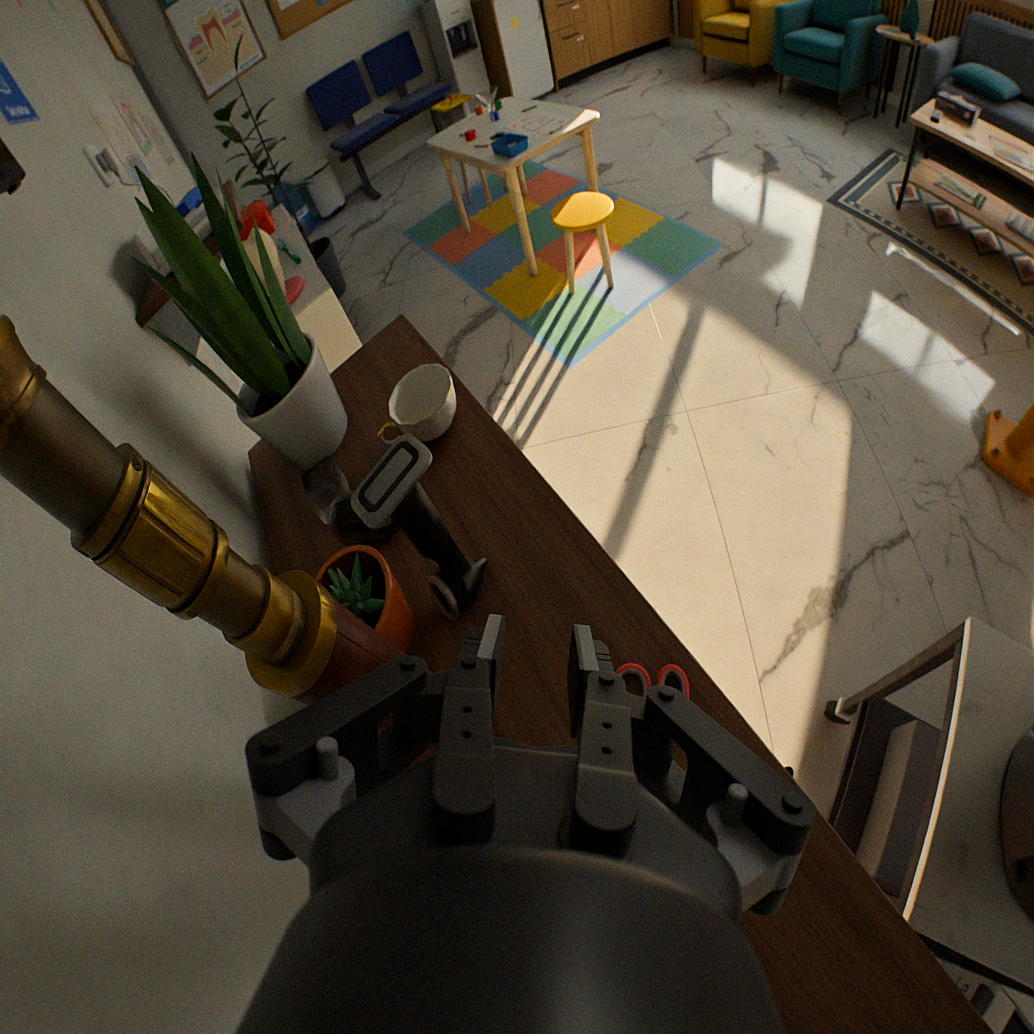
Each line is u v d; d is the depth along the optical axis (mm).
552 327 1750
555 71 3199
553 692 413
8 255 249
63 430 91
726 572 1143
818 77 2238
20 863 105
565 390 1580
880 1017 208
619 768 84
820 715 914
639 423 1437
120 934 133
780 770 329
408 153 3405
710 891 62
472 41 2906
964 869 317
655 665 402
